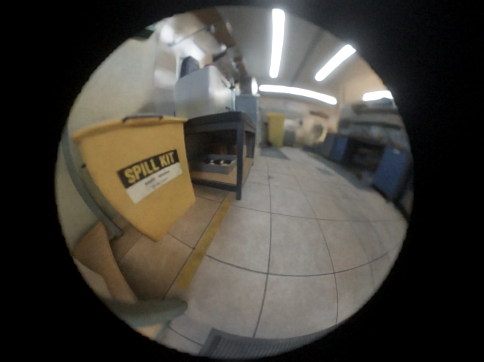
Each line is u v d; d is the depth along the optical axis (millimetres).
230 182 536
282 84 2131
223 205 501
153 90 276
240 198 527
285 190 624
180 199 395
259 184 704
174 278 167
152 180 240
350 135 905
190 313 81
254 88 734
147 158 208
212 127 359
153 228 250
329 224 318
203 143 959
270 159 1396
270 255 258
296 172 940
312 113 2976
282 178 798
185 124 378
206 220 406
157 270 171
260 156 1555
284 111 3601
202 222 394
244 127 336
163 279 152
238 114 296
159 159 252
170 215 339
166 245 267
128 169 155
